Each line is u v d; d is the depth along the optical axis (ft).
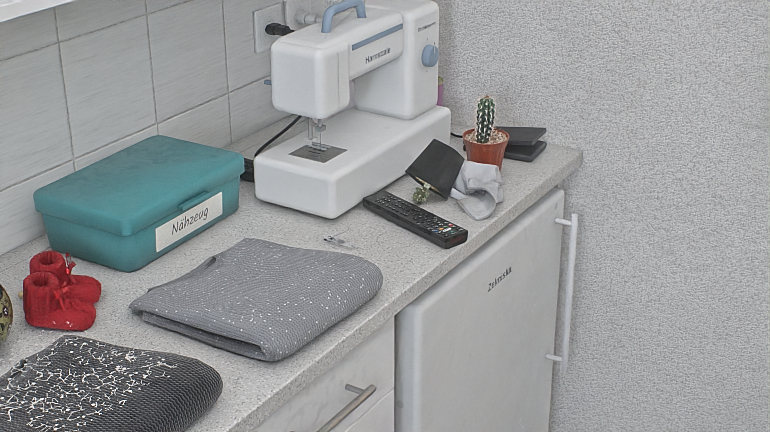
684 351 7.289
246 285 5.266
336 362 5.220
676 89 6.684
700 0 6.417
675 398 7.452
